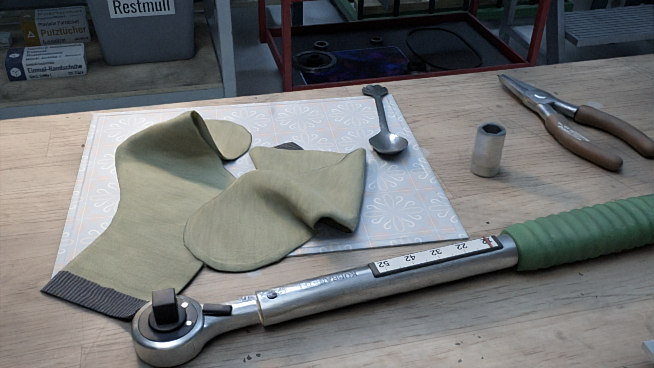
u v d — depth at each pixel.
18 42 2.309
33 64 2.047
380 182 0.502
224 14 1.947
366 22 2.607
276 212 0.460
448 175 0.513
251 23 3.095
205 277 0.415
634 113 0.599
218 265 0.420
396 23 2.642
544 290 0.410
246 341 0.373
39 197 0.483
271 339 0.374
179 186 0.490
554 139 0.560
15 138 0.550
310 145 0.544
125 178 0.498
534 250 0.409
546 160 0.533
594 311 0.396
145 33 2.120
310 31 2.571
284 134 0.559
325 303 0.380
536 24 2.225
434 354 0.367
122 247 0.432
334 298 0.381
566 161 0.532
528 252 0.408
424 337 0.377
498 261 0.408
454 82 0.648
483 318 0.390
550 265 0.417
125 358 0.362
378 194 0.489
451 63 2.368
